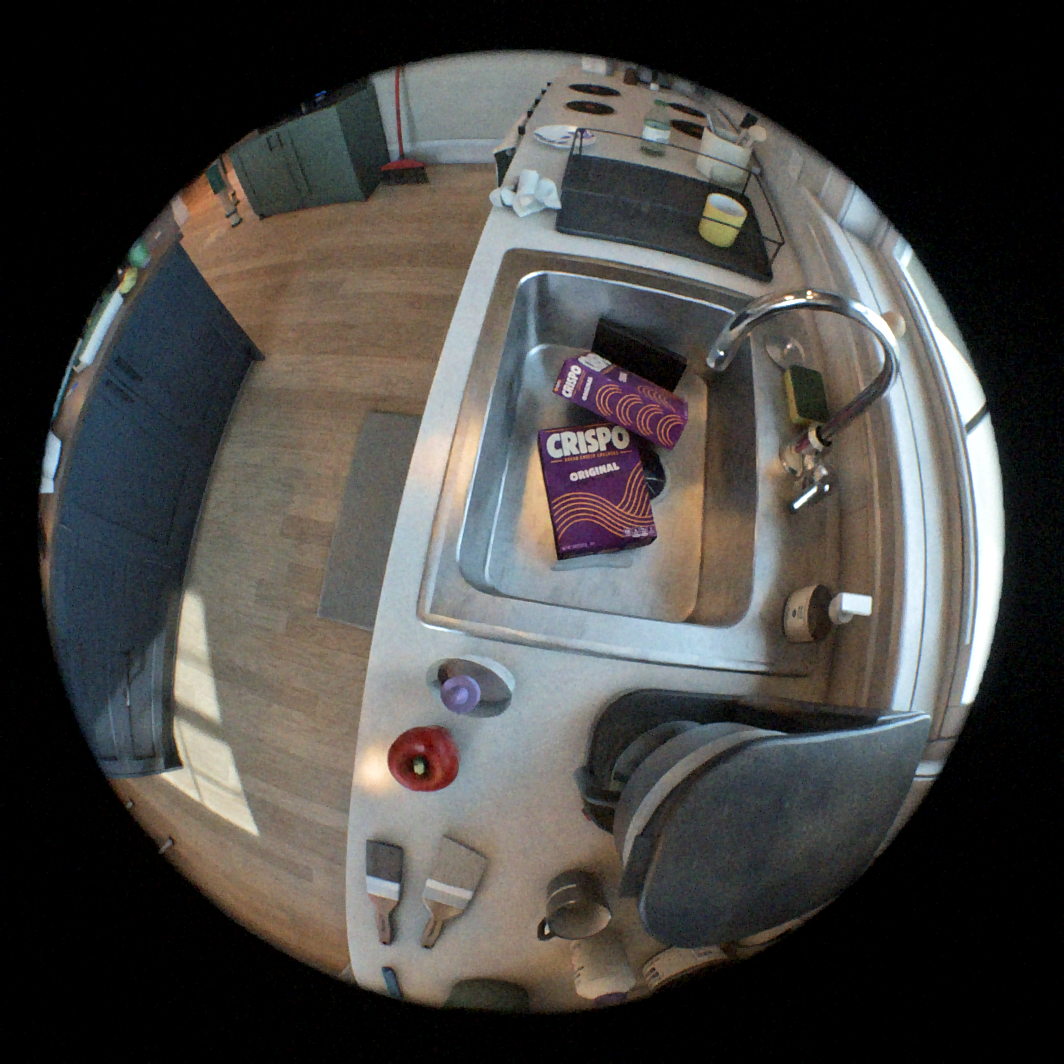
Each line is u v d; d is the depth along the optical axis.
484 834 0.526
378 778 0.544
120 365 0.880
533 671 0.575
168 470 1.285
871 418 0.526
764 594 0.588
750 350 0.679
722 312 0.703
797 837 0.216
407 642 0.585
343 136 1.411
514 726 0.560
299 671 1.456
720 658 0.571
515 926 0.487
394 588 0.600
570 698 0.567
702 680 0.568
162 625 1.313
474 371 0.663
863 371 0.539
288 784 1.361
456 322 0.689
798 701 0.452
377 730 0.559
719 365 0.450
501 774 0.546
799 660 0.566
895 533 0.415
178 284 1.028
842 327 0.595
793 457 0.599
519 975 0.454
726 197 0.652
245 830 1.301
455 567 0.603
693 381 0.882
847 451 0.601
